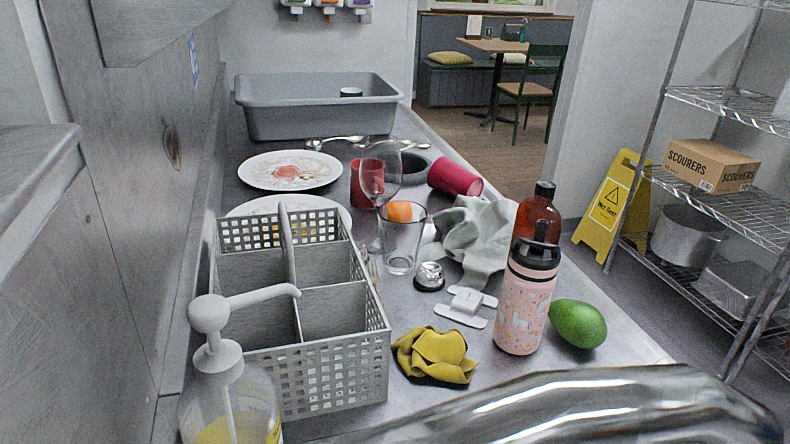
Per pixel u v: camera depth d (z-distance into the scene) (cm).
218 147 116.1
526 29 537.4
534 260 62.9
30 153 25.1
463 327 76.2
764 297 169.3
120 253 40.1
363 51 202.3
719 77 222.9
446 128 455.9
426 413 11.0
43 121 29.6
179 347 52.8
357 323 68.9
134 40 40.1
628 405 11.3
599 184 278.2
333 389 58.7
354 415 60.5
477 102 519.9
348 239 76.0
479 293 81.0
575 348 73.2
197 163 93.5
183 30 40.8
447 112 504.0
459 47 524.0
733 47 214.4
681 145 208.6
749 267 201.6
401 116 175.0
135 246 44.8
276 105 136.5
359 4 183.9
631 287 242.9
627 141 268.1
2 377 21.1
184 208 73.7
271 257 71.8
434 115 491.8
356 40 199.2
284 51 193.3
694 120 238.9
